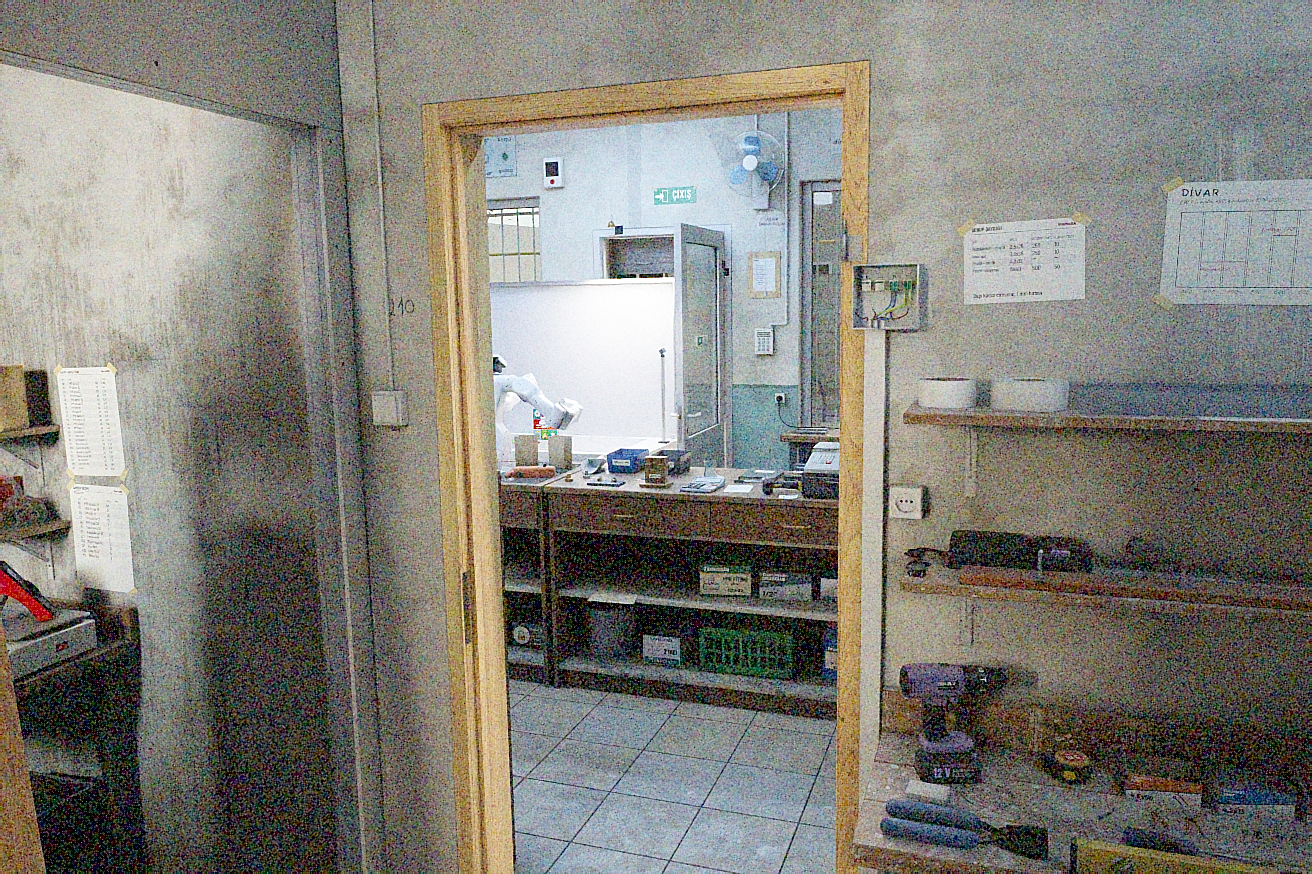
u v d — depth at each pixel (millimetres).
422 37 2137
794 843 3035
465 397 2276
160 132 2416
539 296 6561
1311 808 1590
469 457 2295
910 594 1940
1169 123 1677
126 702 2729
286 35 2055
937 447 1884
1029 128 1753
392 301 2255
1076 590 1617
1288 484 1691
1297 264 1641
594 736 3808
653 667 4223
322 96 2169
